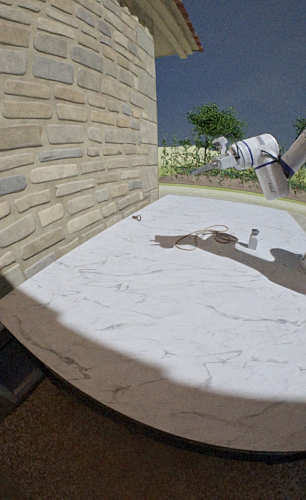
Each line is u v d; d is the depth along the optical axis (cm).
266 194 54.8
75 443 53.2
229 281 62.6
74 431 59.4
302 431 15.3
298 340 35.9
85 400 62.1
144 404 28.2
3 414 53.9
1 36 23.4
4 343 93.3
